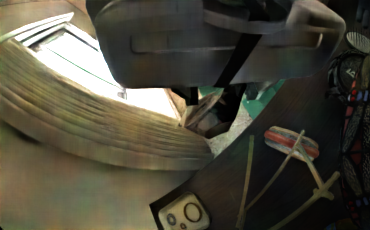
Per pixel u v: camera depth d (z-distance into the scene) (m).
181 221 0.271
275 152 0.251
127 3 0.062
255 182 0.241
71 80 0.697
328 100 0.216
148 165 0.676
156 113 1.188
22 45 0.448
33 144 0.299
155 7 0.064
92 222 0.239
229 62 0.085
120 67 0.092
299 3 0.062
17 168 0.149
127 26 0.070
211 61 0.093
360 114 0.068
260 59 0.094
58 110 0.469
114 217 0.328
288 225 0.128
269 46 0.088
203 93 0.471
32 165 0.227
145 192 0.570
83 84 0.784
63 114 0.481
